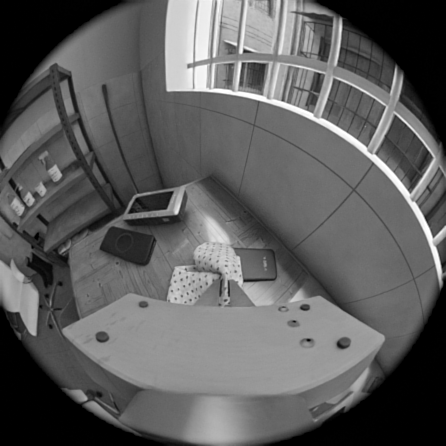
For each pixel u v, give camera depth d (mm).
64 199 706
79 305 155
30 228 450
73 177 501
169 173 933
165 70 309
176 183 885
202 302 95
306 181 187
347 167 120
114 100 553
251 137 234
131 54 341
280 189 241
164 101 449
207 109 284
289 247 287
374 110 513
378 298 101
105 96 467
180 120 424
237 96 198
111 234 255
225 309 65
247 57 180
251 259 255
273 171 234
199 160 457
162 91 415
